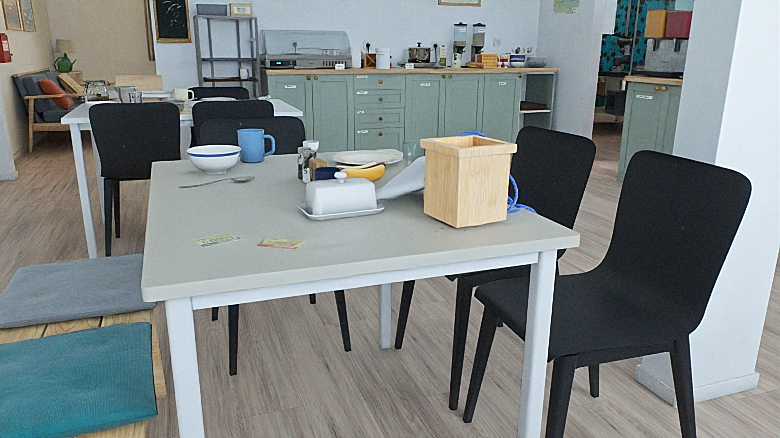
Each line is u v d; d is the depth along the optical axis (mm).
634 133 4367
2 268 2989
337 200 1238
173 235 1126
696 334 1834
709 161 1685
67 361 1166
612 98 8429
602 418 1823
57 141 6837
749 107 1654
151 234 1130
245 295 985
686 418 1485
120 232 3573
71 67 8102
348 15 5486
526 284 1688
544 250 1129
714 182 1458
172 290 899
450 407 1861
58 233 3544
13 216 3882
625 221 1718
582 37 5539
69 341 1251
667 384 1910
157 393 1896
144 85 4045
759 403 1907
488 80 5568
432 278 2908
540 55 6195
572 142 1956
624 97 8408
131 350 1219
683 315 1473
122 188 4654
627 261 1700
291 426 1772
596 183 4961
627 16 8733
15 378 1111
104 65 8432
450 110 5518
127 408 1041
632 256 1688
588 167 1862
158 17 4945
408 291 2146
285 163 1815
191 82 5181
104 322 1432
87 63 8353
